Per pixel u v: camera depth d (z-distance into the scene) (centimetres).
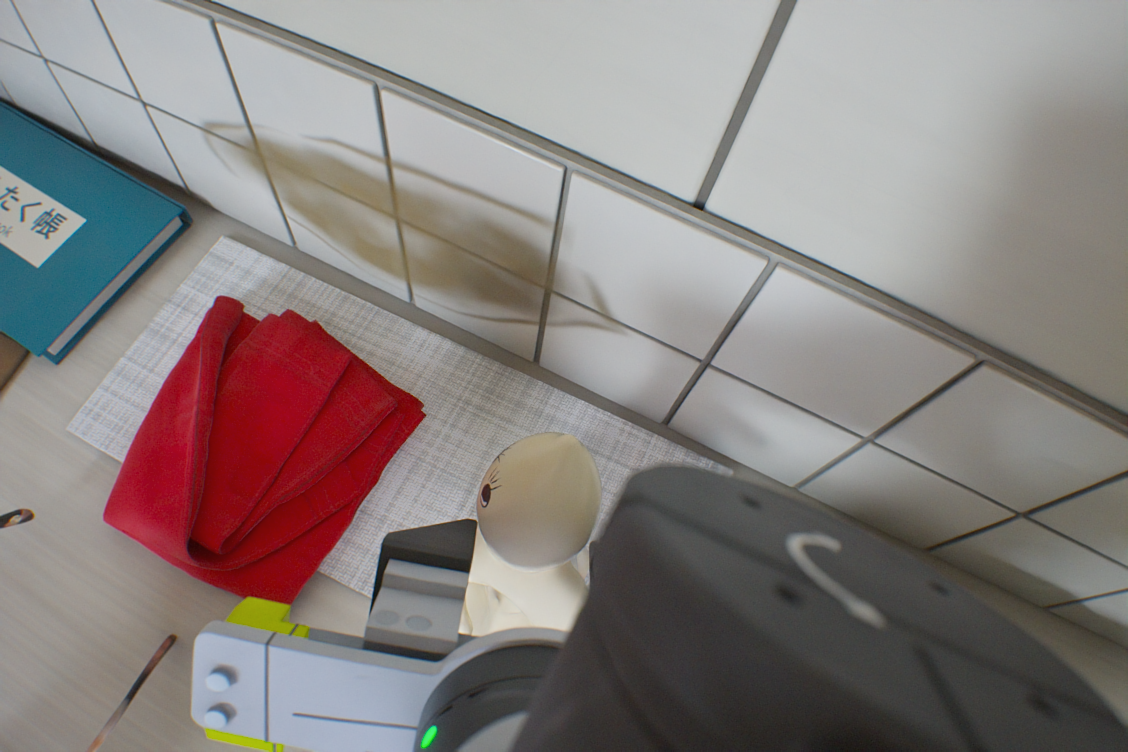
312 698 15.2
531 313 34.1
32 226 37.0
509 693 13.6
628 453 37.1
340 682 15.2
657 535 5.7
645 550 5.6
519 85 23.2
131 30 28.6
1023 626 35.6
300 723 15.3
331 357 36.1
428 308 38.9
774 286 24.6
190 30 26.9
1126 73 14.1
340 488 33.1
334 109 27.3
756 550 6.3
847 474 33.4
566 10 19.9
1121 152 15.7
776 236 23.7
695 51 19.2
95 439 33.6
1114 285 18.8
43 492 32.2
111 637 29.8
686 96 20.6
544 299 32.8
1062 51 14.5
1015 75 15.5
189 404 33.2
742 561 5.9
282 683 15.1
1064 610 35.0
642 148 23.1
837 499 36.0
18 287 35.3
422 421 36.4
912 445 28.8
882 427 29.3
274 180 34.4
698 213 24.0
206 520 30.8
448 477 35.2
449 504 34.6
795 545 6.9
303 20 25.0
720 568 5.5
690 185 23.6
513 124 24.9
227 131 32.4
